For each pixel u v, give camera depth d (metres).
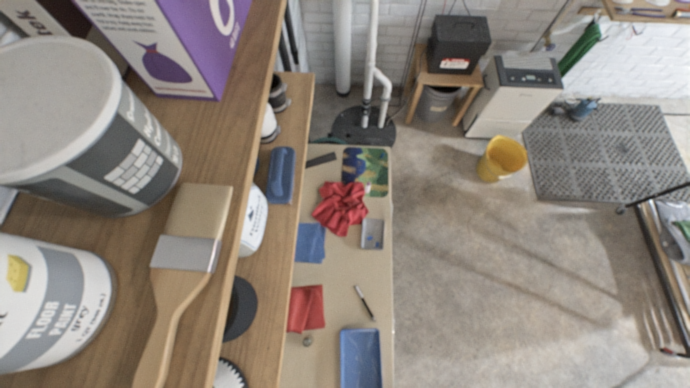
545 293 1.849
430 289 1.849
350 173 1.171
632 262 1.934
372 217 1.103
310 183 1.155
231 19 0.393
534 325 1.776
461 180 2.154
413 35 1.901
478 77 1.933
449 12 1.788
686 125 2.377
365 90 1.942
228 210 0.321
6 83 0.230
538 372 1.679
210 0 0.337
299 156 0.735
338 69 2.172
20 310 0.201
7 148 0.207
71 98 0.225
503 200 2.096
